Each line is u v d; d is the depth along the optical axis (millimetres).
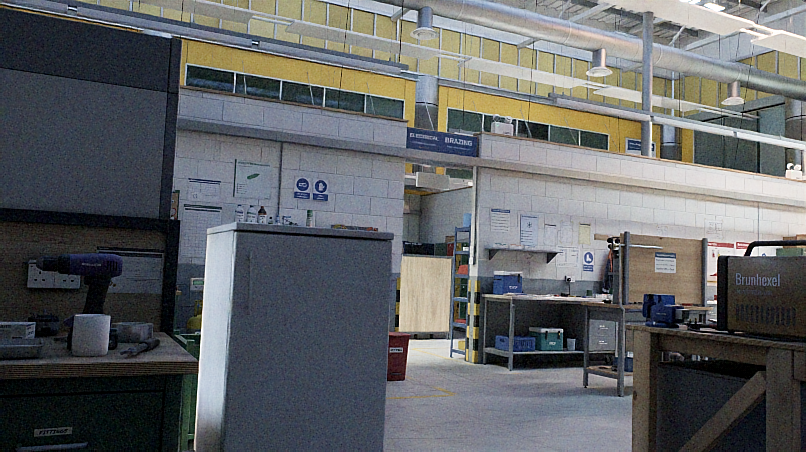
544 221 9226
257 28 14837
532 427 5099
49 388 1500
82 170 2203
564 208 9387
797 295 2312
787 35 11621
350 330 2276
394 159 8257
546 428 5085
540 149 9252
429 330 11528
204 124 7170
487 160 8739
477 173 8850
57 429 1503
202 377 2477
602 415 5666
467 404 5899
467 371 7923
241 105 7455
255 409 2122
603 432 5031
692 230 10482
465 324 8922
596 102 8292
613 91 15495
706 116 19111
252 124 7499
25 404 1479
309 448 2194
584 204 9549
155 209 2297
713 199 10725
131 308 2238
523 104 17908
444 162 8546
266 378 2143
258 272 2148
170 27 6090
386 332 2335
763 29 11562
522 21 11938
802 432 2350
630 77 19695
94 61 2237
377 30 16133
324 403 2223
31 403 1484
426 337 11590
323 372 2227
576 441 4716
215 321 2328
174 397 1610
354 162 8021
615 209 9802
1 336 1735
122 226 2228
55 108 2177
